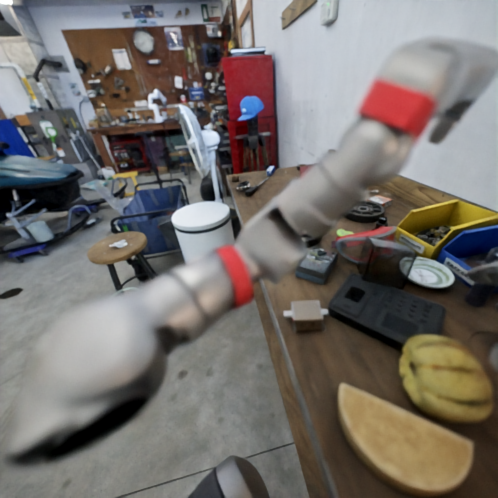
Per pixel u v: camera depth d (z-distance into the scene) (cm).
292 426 83.4
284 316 41.9
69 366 13.5
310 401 31.5
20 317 170.6
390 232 52.5
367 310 40.4
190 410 111.4
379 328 37.5
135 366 14.4
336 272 53.1
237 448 98.1
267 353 133.0
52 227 300.0
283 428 102.8
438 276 48.3
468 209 59.9
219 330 148.5
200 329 19.6
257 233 23.9
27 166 242.1
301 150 174.5
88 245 253.5
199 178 438.7
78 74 430.5
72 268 218.8
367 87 94.5
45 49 404.3
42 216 334.5
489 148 57.2
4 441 106.2
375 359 35.6
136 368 14.4
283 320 43.0
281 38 173.3
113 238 145.7
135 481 91.8
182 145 478.3
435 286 44.3
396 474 23.1
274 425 103.9
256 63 189.3
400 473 23.1
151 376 16.1
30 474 95.8
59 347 14.1
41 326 162.0
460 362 25.7
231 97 198.3
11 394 123.9
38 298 186.7
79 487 91.5
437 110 17.0
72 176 258.6
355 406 28.2
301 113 162.5
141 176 481.4
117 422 16.1
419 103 16.0
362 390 32.1
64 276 209.1
